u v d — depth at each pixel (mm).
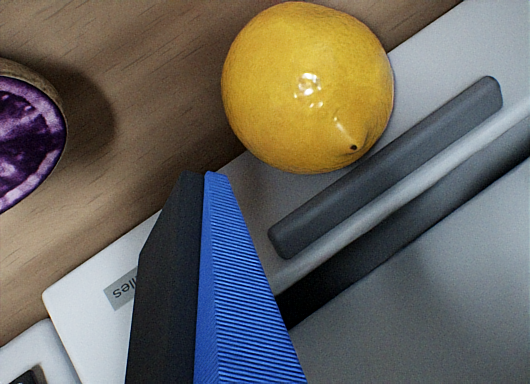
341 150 293
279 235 305
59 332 330
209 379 57
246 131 304
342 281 397
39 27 297
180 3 319
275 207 331
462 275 310
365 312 314
